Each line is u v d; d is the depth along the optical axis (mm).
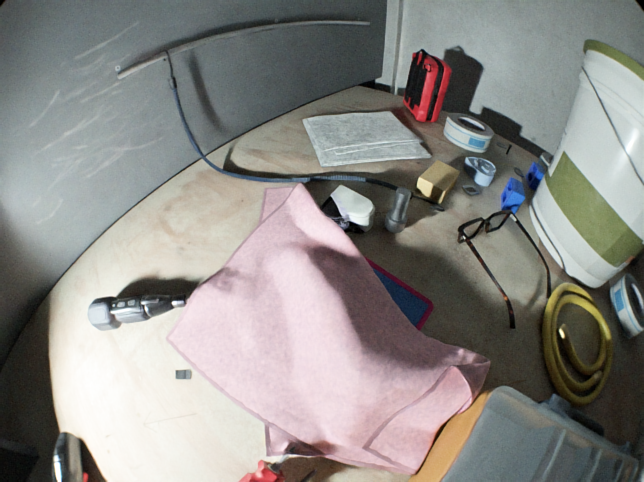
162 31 243
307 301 244
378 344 205
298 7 402
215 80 396
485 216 358
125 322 239
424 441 176
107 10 135
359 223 322
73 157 245
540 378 196
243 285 284
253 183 414
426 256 313
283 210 366
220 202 388
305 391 214
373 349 200
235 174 422
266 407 207
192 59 327
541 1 238
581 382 172
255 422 199
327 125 527
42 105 146
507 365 215
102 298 234
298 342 241
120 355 230
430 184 364
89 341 235
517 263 300
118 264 316
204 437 185
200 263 315
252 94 490
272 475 149
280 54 471
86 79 192
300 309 251
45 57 100
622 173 130
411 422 188
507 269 294
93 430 160
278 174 427
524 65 488
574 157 216
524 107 603
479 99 718
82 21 113
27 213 198
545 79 462
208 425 194
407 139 489
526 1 284
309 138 506
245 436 190
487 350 230
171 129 387
